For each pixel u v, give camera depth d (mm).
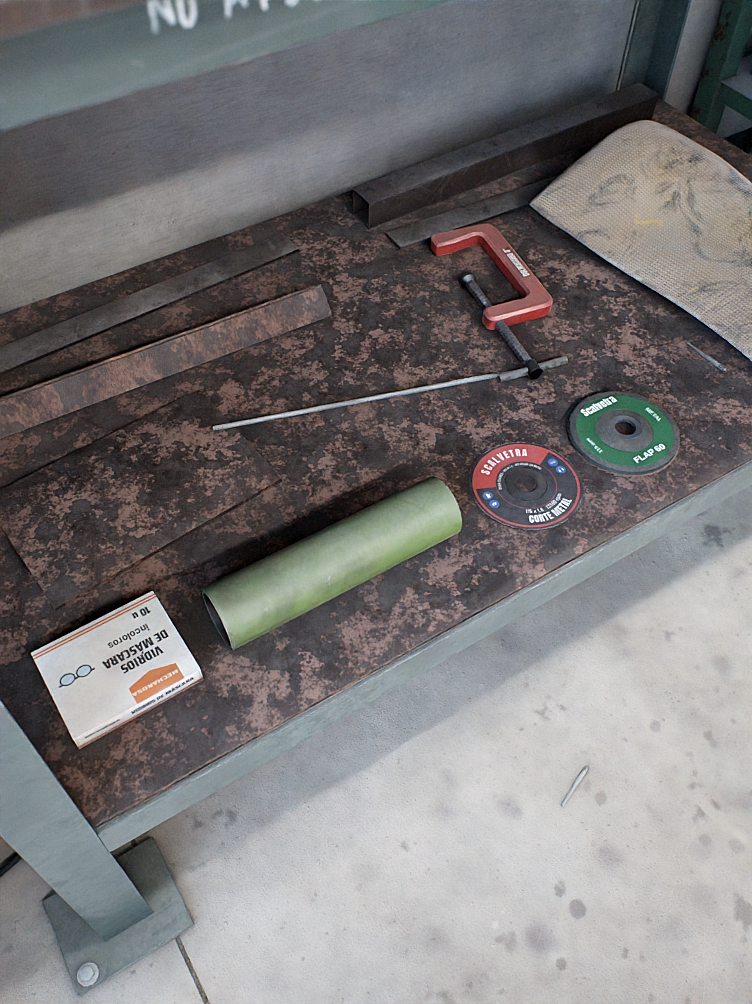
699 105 1572
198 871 928
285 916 902
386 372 1017
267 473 919
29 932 892
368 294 1099
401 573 853
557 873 928
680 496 911
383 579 848
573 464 936
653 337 1055
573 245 1160
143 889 911
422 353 1036
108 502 895
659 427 957
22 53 289
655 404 978
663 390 1002
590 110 1285
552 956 881
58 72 299
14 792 597
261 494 910
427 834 952
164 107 1077
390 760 1001
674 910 907
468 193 1229
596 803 973
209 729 757
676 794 979
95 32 296
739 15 1434
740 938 892
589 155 1175
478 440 955
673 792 980
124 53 306
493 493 910
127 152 1091
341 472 928
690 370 1021
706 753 1008
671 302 1093
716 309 1046
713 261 1090
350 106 1218
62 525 878
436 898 913
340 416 975
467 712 1036
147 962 876
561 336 1055
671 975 871
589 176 1154
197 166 1155
